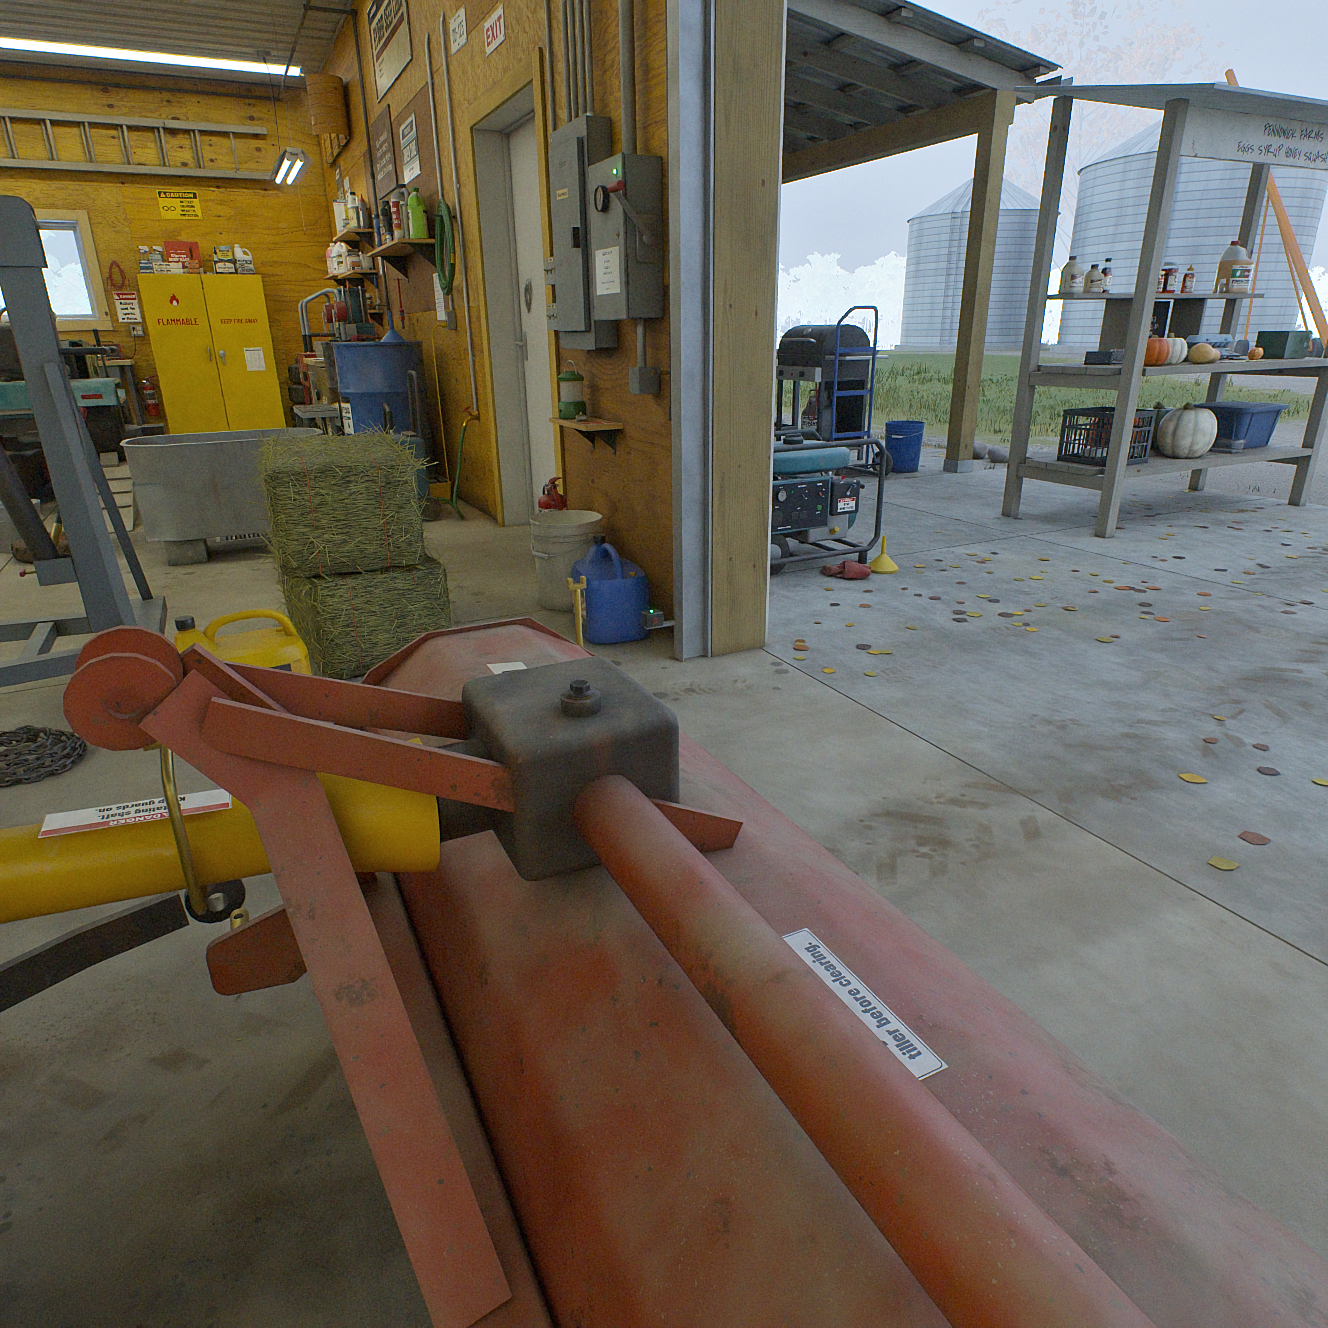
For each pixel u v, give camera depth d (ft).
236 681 2.187
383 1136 1.916
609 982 2.134
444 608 9.849
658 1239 1.641
